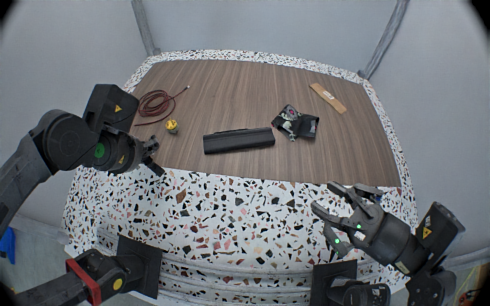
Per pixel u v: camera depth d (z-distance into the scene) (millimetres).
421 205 355
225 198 411
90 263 161
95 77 449
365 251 170
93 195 384
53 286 63
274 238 364
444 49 177
